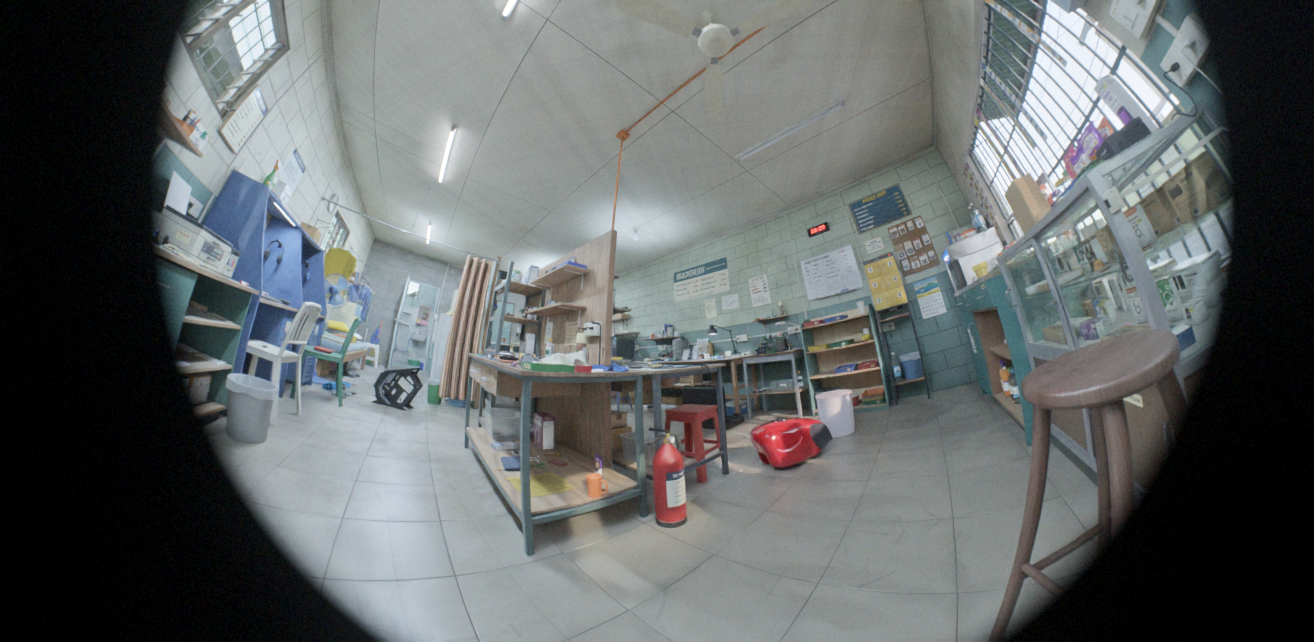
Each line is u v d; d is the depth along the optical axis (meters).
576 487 0.866
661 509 0.825
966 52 1.224
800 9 1.289
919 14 1.504
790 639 0.198
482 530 0.535
